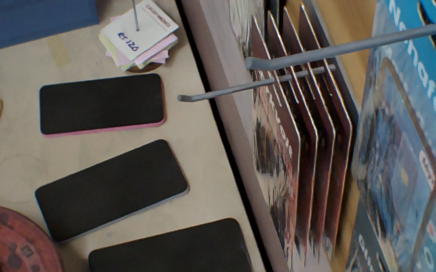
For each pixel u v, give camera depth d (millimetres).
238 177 1275
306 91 624
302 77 624
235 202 1198
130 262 1153
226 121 1252
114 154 1232
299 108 605
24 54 1305
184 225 1185
